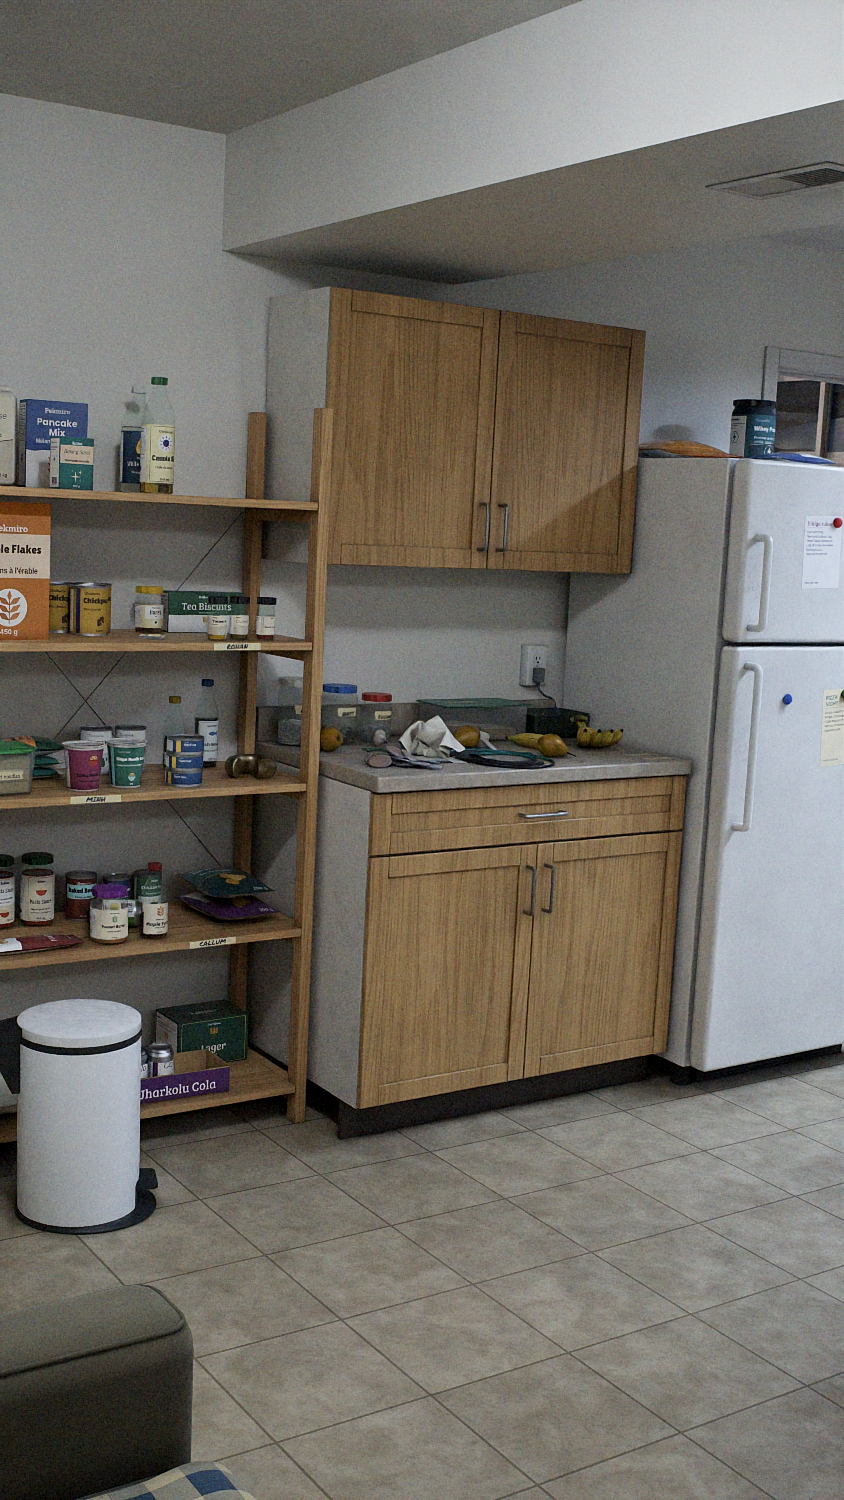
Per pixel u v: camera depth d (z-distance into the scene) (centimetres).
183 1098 386.0
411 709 444.7
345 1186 364.1
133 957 412.6
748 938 430.5
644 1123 412.1
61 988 402.8
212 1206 349.9
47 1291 307.7
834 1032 455.7
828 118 243.3
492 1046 404.0
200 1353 287.9
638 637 443.9
